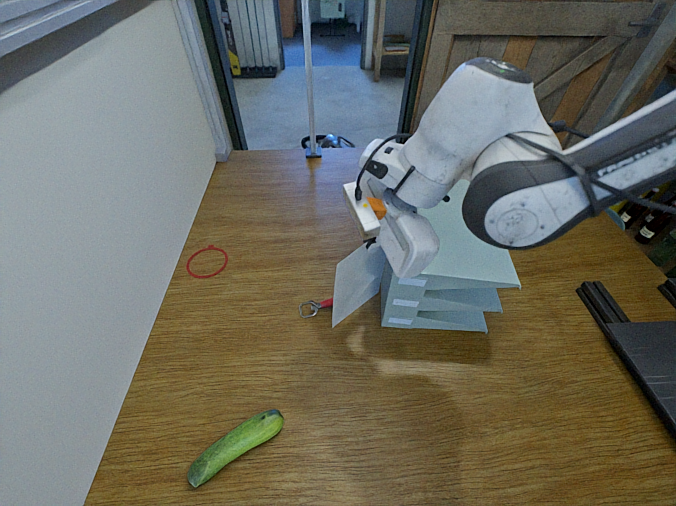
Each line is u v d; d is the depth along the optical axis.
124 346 0.611
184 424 0.577
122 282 0.611
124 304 0.615
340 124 2.959
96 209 0.548
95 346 0.536
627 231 1.785
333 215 0.964
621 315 0.682
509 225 0.303
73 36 0.509
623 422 0.578
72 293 0.491
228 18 3.415
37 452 0.425
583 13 1.351
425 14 1.422
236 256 0.852
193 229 0.924
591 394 0.611
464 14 1.371
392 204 0.476
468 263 0.619
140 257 0.673
